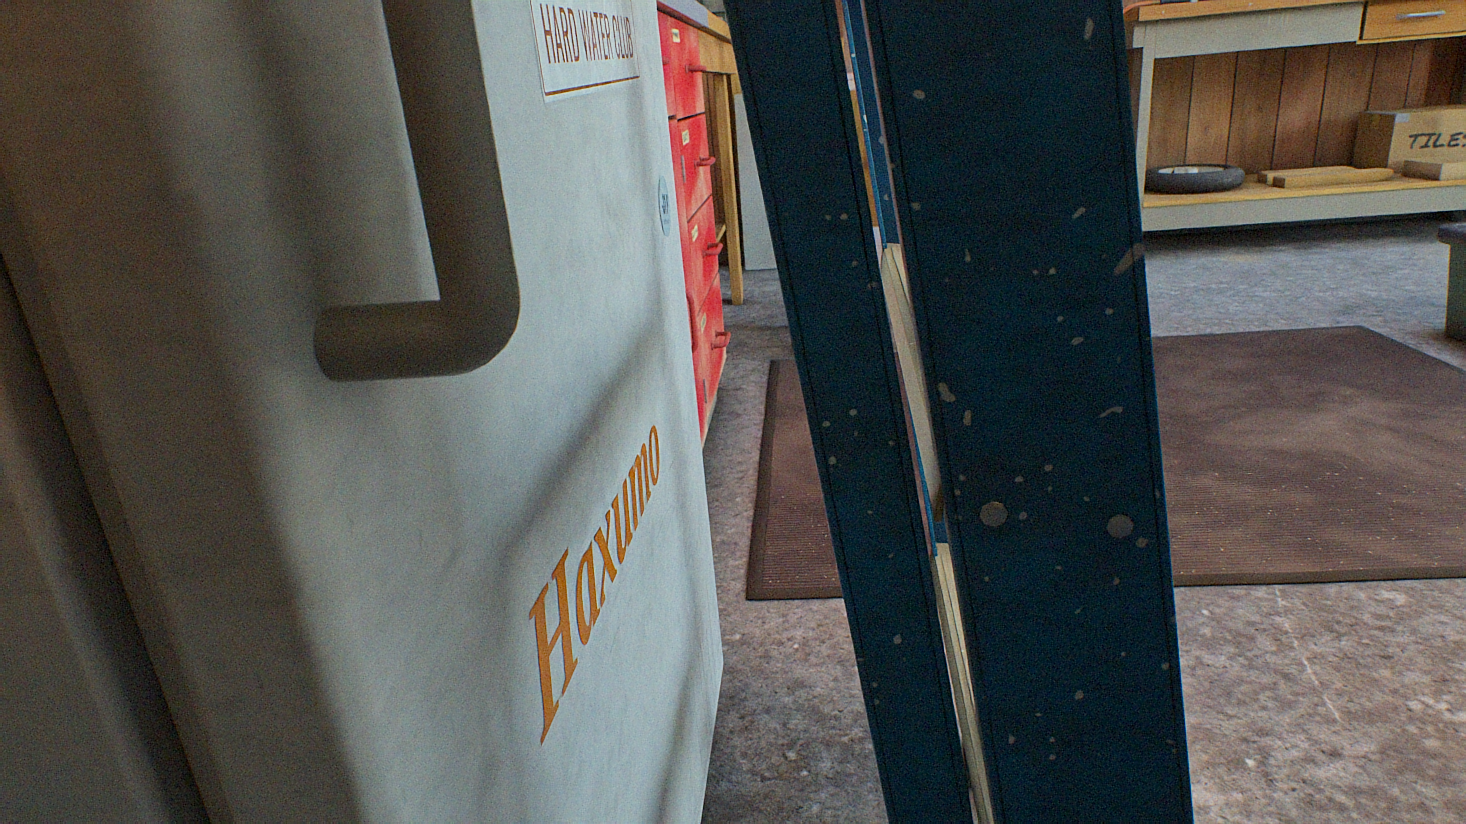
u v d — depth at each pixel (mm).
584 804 474
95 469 251
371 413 271
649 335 720
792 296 316
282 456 230
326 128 254
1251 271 3070
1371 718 1028
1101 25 275
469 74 219
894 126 292
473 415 350
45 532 242
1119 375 306
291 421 231
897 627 350
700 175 1892
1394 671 1099
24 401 236
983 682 349
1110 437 313
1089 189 289
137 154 201
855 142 298
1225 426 1832
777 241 311
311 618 244
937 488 336
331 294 252
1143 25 3012
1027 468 320
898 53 285
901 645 352
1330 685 1085
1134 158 285
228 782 268
